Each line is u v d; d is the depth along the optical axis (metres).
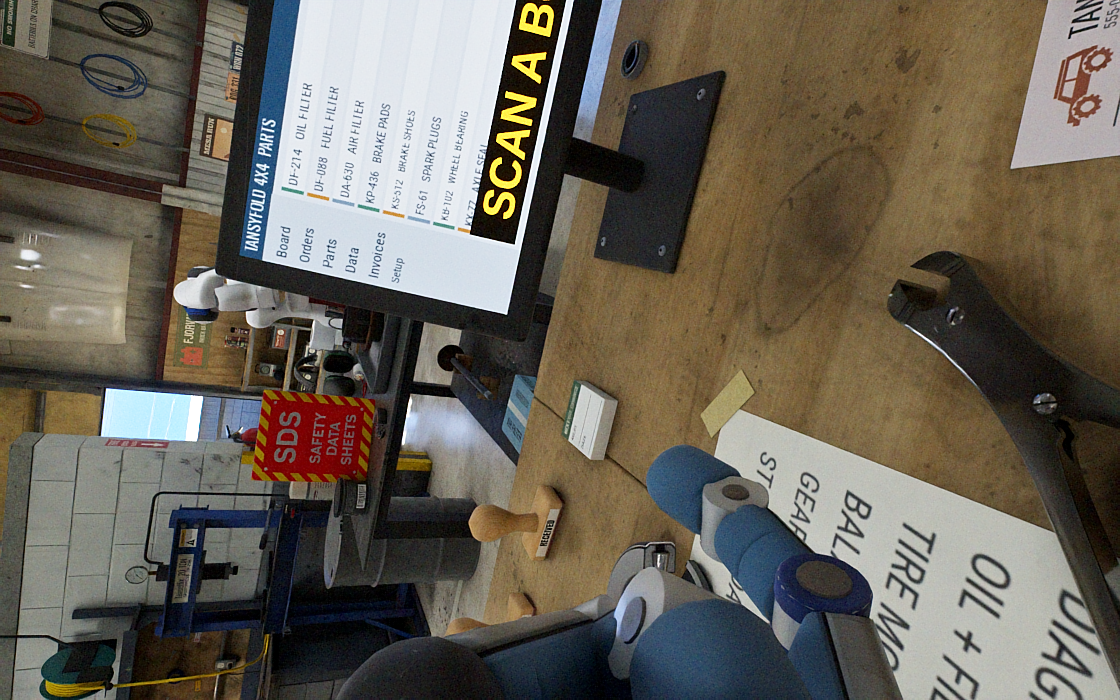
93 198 6.313
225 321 6.987
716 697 0.063
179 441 3.717
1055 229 0.221
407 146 0.354
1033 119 0.232
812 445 0.302
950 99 0.262
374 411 1.853
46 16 5.696
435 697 0.059
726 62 0.403
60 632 3.541
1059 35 0.227
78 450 3.357
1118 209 0.205
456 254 0.366
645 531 0.415
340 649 3.802
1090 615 0.184
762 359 0.340
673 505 0.159
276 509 3.901
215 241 6.752
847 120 0.310
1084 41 0.220
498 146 0.355
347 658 3.739
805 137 0.333
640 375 0.445
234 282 1.991
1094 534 0.189
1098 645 0.195
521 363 2.564
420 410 4.783
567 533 0.511
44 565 3.420
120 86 5.975
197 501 3.689
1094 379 0.190
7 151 5.582
